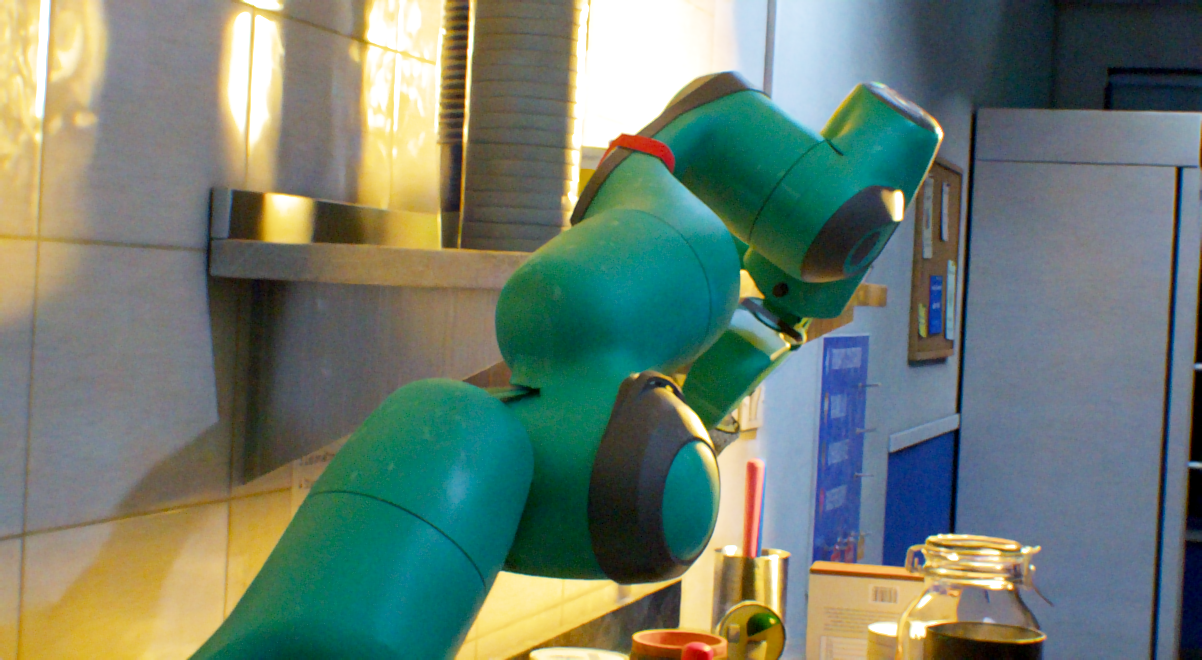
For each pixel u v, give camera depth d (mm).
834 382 4164
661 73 2869
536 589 2467
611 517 1155
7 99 1369
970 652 1751
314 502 1086
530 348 1231
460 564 1074
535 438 1185
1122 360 5903
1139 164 5893
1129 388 5897
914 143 1545
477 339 1661
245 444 1718
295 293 1706
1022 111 5984
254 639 1027
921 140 1548
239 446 1714
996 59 6531
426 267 1590
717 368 1593
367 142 1929
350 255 1607
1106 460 5914
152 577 1587
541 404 1204
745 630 2662
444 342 1669
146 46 1537
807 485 3998
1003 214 5998
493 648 2333
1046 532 5960
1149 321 5883
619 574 1177
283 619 1029
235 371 1700
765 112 1519
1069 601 5941
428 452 1092
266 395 1713
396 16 1979
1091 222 5929
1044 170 5966
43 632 1445
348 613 1031
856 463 4453
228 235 1638
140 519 1565
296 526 1080
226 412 1689
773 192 1494
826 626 2544
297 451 1705
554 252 1243
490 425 1119
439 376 1670
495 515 1100
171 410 1601
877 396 4717
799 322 1691
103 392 1504
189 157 1608
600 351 1220
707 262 1295
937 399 5656
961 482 6029
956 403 6040
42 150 1412
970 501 6021
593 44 2569
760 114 1516
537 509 1175
